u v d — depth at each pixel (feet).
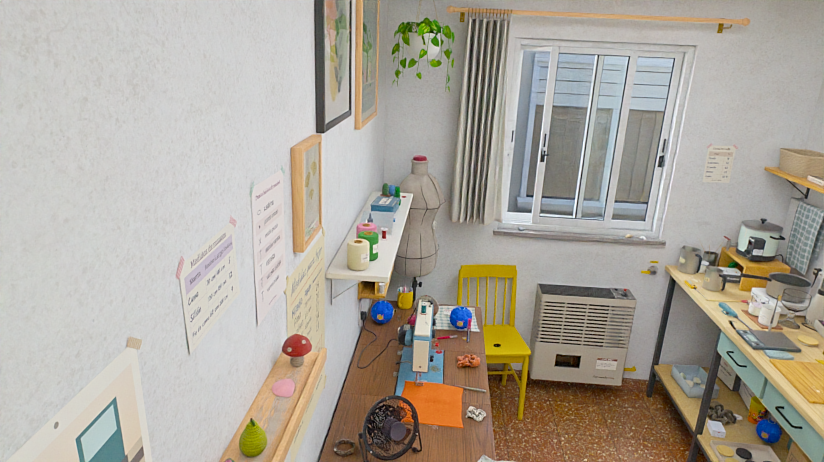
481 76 9.842
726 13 9.550
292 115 4.389
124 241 2.189
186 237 2.714
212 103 2.911
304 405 3.838
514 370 11.987
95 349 2.047
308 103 4.853
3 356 1.614
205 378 3.046
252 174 3.575
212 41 2.864
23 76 1.622
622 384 11.903
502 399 11.462
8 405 1.645
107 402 2.139
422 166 9.852
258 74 3.568
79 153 1.889
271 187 3.969
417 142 10.632
